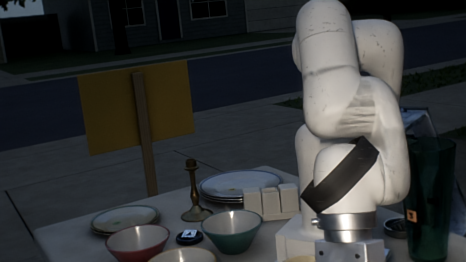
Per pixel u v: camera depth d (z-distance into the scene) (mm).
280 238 1000
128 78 2000
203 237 1235
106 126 1981
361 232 655
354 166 653
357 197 650
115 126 1999
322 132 696
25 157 5295
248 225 1188
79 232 1335
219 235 1089
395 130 674
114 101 1984
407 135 2311
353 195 649
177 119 2131
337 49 704
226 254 1138
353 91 685
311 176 951
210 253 1014
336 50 704
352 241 652
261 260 1097
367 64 818
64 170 4689
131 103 2020
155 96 2068
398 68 827
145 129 2043
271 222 1283
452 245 1083
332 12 722
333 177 650
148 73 2039
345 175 650
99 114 1961
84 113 1931
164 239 1131
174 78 2099
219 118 6280
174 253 1040
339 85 687
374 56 808
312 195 662
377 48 803
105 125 1978
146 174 2071
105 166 4691
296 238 977
